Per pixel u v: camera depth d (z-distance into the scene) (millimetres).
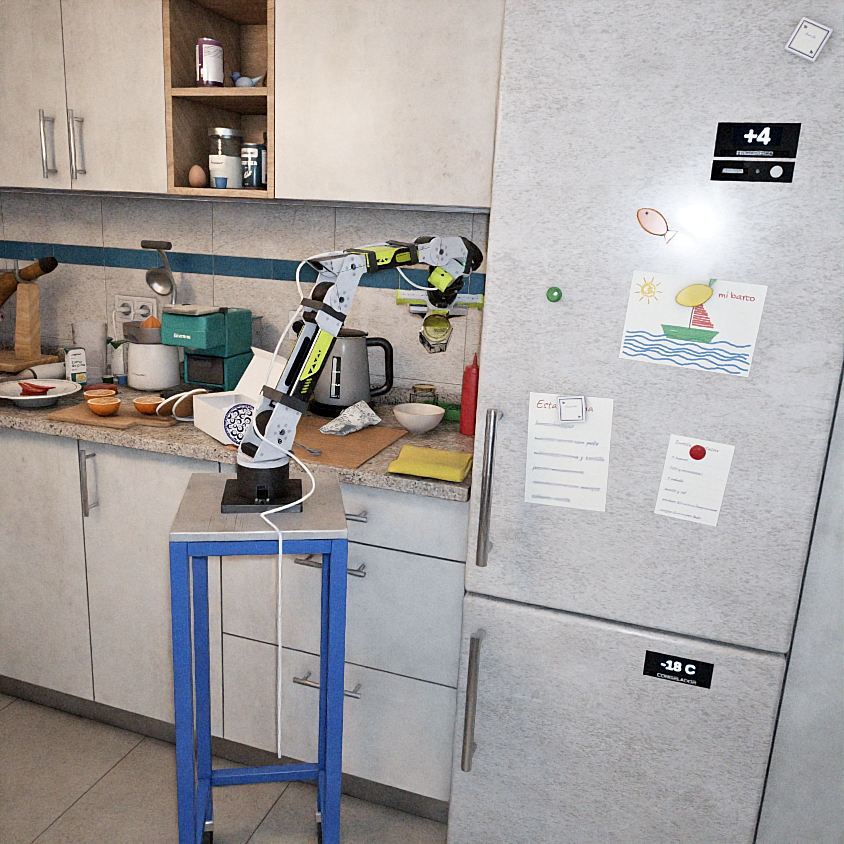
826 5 1126
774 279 1227
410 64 1678
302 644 1804
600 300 1320
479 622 1531
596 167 1276
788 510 1297
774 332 1244
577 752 1524
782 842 1531
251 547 1283
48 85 1984
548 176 1303
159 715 2002
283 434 1383
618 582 1420
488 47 1619
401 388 2201
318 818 1763
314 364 1391
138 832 1797
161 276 2261
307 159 1802
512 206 1334
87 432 1821
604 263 1305
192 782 1375
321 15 1717
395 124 1717
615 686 1467
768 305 1238
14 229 2530
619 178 1268
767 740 1396
